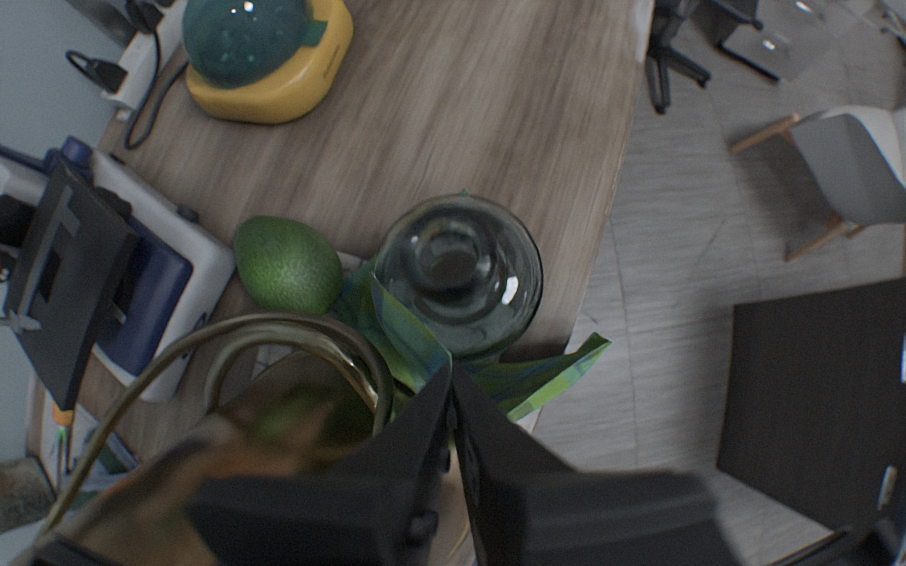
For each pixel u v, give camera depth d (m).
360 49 0.356
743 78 1.401
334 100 0.349
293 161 0.343
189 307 0.290
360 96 0.347
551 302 0.308
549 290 0.310
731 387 1.204
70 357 0.189
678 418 1.237
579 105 0.330
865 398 0.579
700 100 1.400
